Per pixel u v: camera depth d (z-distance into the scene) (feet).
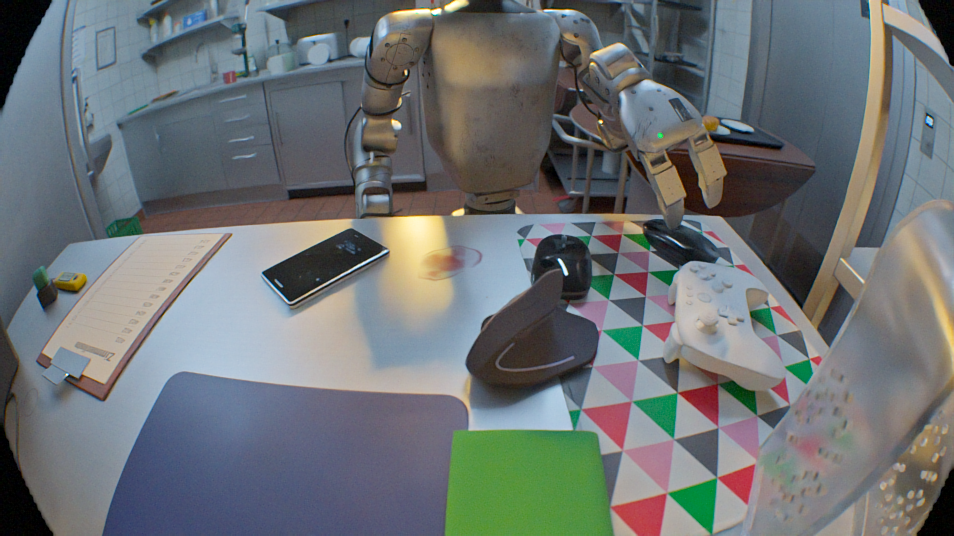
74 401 0.816
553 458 0.791
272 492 0.743
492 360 0.970
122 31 6.077
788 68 5.090
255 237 1.694
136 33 6.714
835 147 4.357
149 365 1.021
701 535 0.647
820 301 1.419
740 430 0.855
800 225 5.460
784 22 4.805
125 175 7.633
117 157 7.202
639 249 1.561
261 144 7.870
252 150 7.927
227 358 1.084
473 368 0.989
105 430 0.772
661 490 0.756
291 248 1.606
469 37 1.676
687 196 4.026
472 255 1.543
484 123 1.913
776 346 1.084
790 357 1.038
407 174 8.603
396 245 1.609
